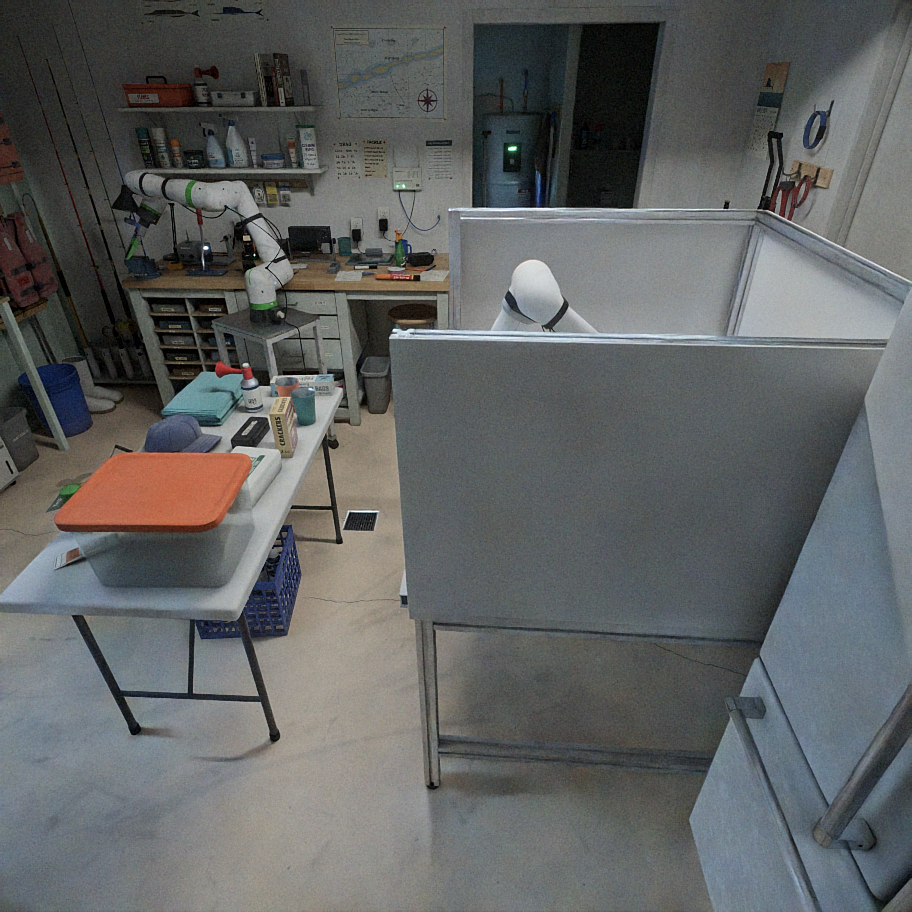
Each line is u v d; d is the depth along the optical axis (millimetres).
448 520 1183
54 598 1441
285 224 3619
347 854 1623
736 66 3070
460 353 986
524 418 1044
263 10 3046
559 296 1486
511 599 1289
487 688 2063
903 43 2094
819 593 1009
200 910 1516
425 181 3446
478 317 2185
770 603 1236
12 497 3036
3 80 3281
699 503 1113
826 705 980
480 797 1749
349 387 3496
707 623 1282
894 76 2142
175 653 2199
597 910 1510
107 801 1748
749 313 2013
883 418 859
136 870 1594
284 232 3645
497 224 2003
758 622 1268
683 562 1194
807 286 1639
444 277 3205
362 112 3270
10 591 1462
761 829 1192
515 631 1367
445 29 3048
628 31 4878
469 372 1004
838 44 2405
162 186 2737
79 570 1524
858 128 2262
